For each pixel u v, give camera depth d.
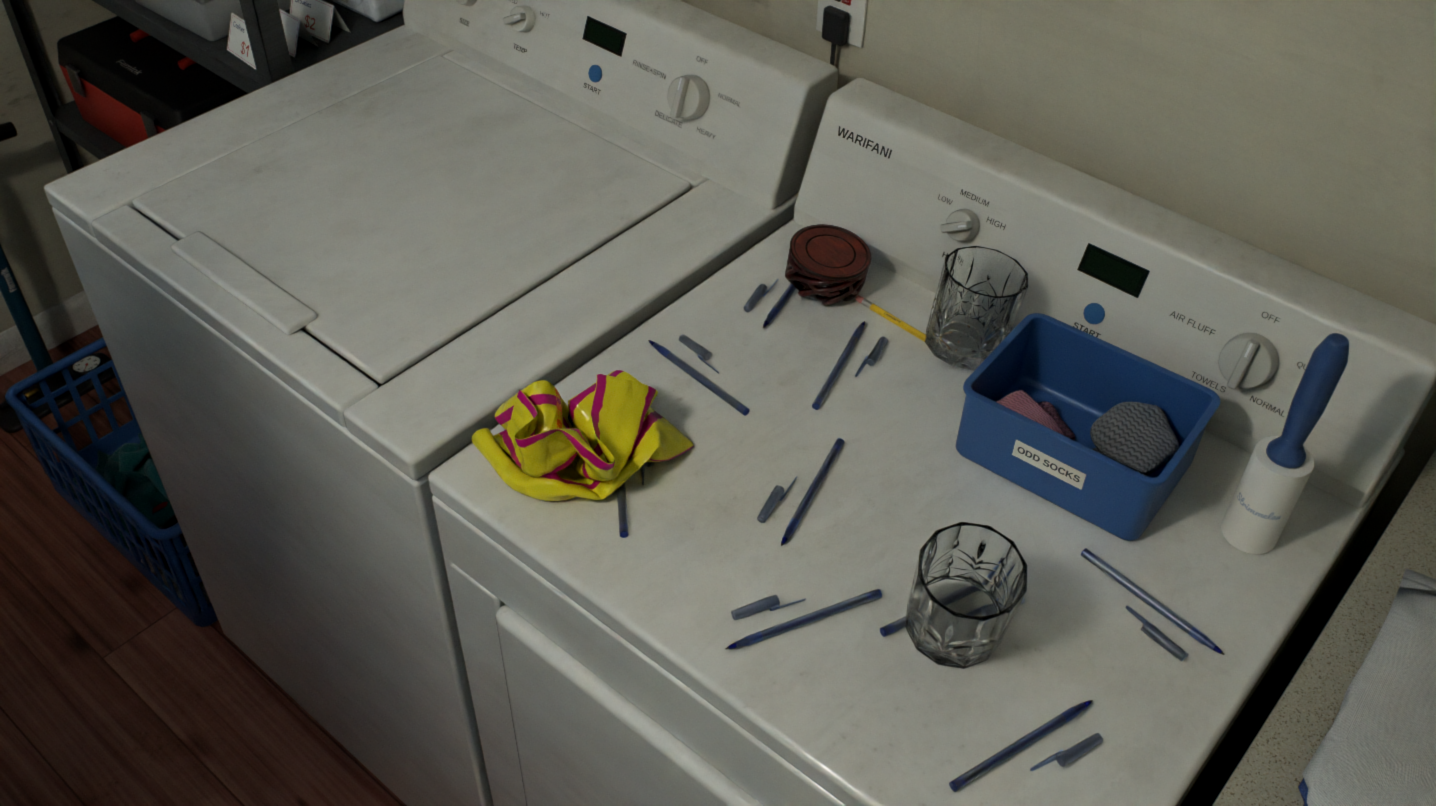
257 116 1.638
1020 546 1.146
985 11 1.412
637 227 1.481
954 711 1.020
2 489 2.391
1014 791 0.970
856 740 0.999
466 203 1.501
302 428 1.351
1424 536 1.172
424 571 1.331
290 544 1.601
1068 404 1.277
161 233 1.453
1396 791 0.942
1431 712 0.996
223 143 1.591
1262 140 1.277
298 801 1.946
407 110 1.648
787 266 1.382
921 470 1.211
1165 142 1.349
